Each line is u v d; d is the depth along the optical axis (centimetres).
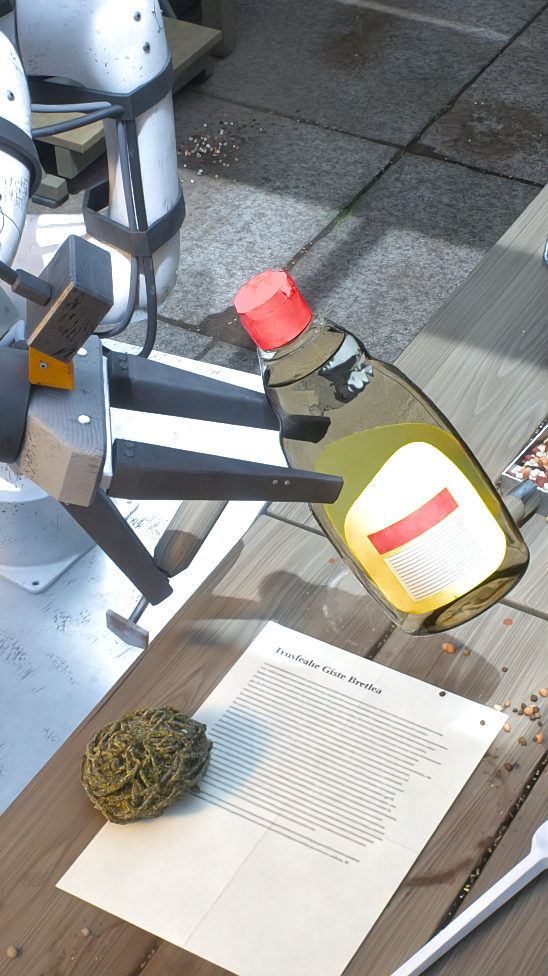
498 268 150.6
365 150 327.2
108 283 87.2
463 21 361.0
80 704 138.0
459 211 312.1
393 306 292.8
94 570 148.5
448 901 105.1
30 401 90.1
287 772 112.2
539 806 110.0
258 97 342.0
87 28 120.5
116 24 120.6
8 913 105.4
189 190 319.4
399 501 95.1
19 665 141.1
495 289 148.5
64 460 89.0
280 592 123.8
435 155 325.9
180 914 104.8
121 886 106.4
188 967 102.4
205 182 321.1
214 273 300.9
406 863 107.0
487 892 103.9
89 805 111.0
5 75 106.0
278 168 323.7
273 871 106.8
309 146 328.8
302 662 118.9
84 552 149.6
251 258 303.7
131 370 95.2
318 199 316.0
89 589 147.0
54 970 102.5
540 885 105.8
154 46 123.0
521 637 120.1
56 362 89.2
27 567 148.1
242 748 113.7
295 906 105.0
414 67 348.3
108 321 135.8
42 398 90.3
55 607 145.6
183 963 102.6
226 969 102.2
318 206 314.4
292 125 334.3
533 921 104.0
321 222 310.8
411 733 114.2
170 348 286.5
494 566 98.4
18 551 147.0
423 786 111.1
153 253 131.4
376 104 338.8
